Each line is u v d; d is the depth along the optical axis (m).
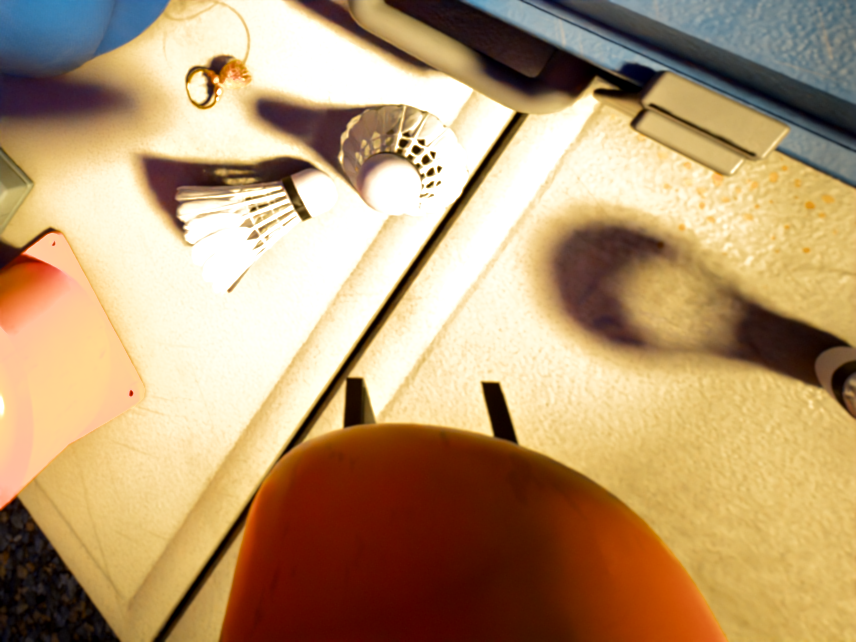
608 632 0.065
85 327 0.336
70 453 0.351
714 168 0.156
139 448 0.330
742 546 0.212
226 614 0.084
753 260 0.223
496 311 0.260
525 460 0.088
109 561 0.327
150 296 0.343
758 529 0.211
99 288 0.361
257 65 0.335
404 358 0.274
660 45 0.166
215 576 0.300
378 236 0.289
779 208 0.222
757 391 0.217
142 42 0.377
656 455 0.227
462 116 0.280
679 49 0.159
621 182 0.247
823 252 0.215
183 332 0.329
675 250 0.235
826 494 0.205
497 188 0.268
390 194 0.212
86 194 0.377
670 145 0.161
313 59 0.320
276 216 0.281
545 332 0.250
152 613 0.311
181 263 0.337
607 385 0.238
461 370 0.263
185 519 0.312
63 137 0.394
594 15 0.173
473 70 0.231
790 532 0.207
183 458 0.317
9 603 1.177
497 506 0.079
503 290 0.260
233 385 0.311
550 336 0.249
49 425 0.290
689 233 0.233
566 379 0.244
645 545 0.078
